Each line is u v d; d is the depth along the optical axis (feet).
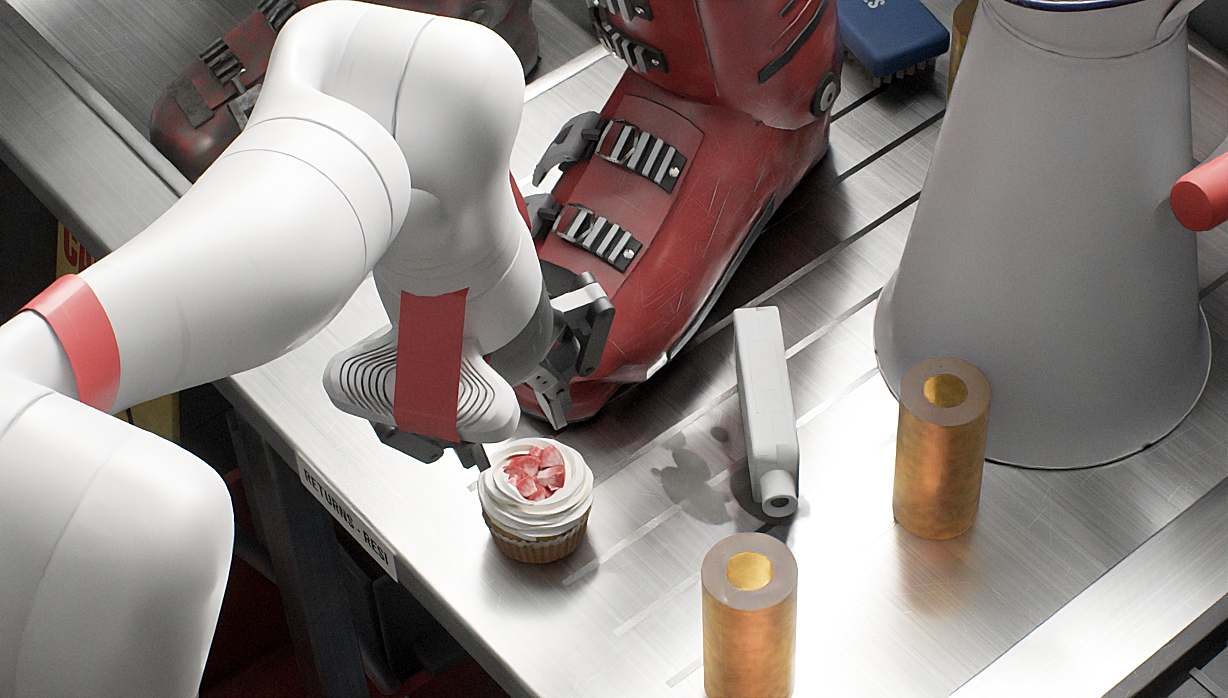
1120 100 4.066
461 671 6.644
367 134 2.899
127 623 2.196
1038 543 4.445
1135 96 4.071
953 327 4.486
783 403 4.489
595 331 3.936
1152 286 4.365
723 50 4.447
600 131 4.611
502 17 5.670
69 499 2.211
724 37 4.415
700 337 4.817
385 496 4.574
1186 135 4.250
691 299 4.639
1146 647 4.257
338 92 3.080
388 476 4.607
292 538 5.390
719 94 4.568
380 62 3.073
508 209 3.411
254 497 6.817
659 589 4.407
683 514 4.521
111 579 2.190
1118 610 4.313
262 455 5.188
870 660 4.286
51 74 5.428
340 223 2.782
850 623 4.341
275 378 4.784
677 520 4.512
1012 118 4.144
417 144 3.074
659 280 4.569
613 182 4.604
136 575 2.194
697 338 4.815
